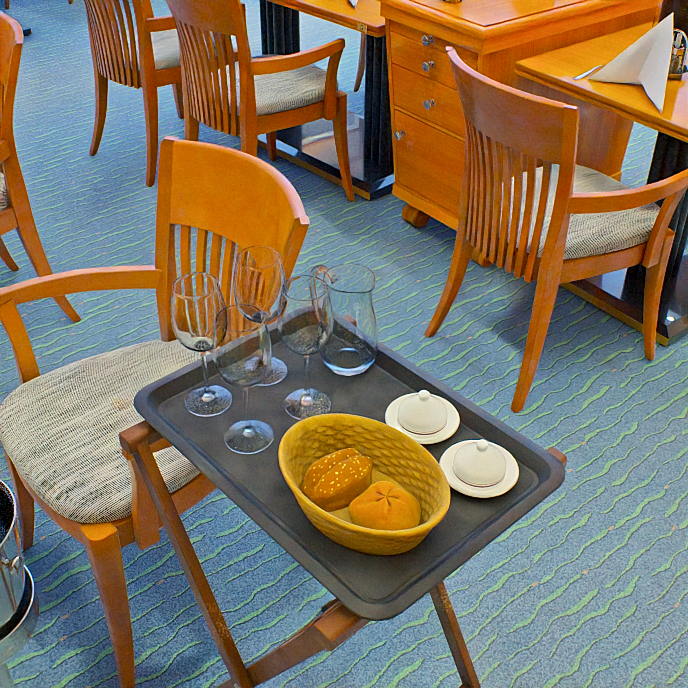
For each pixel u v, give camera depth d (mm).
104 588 1645
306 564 1049
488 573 2051
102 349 2713
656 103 2318
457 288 2672
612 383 2601
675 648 1890
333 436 1186
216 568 2057
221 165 1756
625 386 2591
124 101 4270
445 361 2679
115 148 3849
